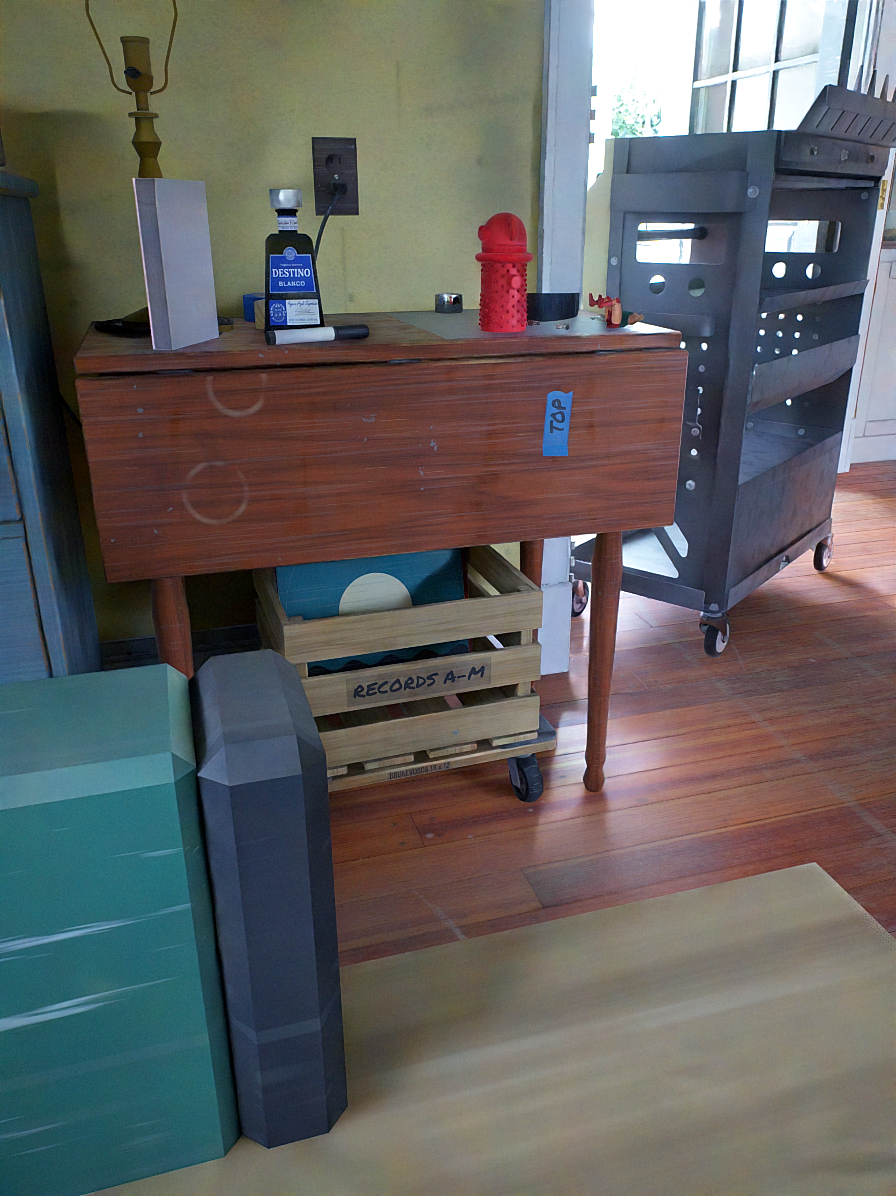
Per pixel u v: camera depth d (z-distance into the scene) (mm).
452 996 126
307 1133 104
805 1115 110
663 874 1378
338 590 1551
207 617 1736
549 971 131
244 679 99
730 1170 103
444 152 1566
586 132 1605
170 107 1429
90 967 89
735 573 1985
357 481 1203
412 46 1495
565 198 1634
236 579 1726
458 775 1621
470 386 1202
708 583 1981
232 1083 102
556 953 134
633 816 1510
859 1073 115
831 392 2339
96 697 96
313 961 96
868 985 128
